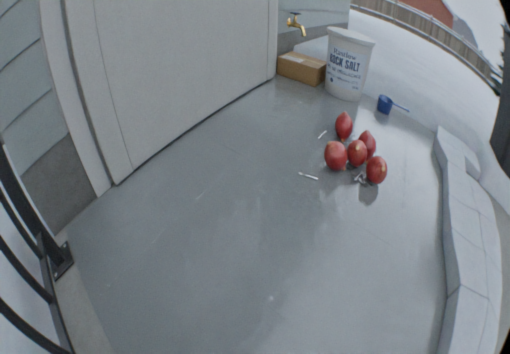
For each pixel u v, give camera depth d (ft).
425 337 0.863
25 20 0.661
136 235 1.535
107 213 1.671
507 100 1.104
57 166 1.343
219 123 2.595
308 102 2.992
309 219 1.629
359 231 1.523
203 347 1.034
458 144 2.118
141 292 1.234
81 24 1.048
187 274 1.344
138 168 2.070
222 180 1.935
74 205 1.589
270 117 2.676
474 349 0.471
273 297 1.238
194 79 2.238
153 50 1.694
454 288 0.925
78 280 1.217
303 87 3.378
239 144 2.294
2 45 0.541
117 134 1.693
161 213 1.687
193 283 1.303
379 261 1.329
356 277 1.274
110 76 1.450
